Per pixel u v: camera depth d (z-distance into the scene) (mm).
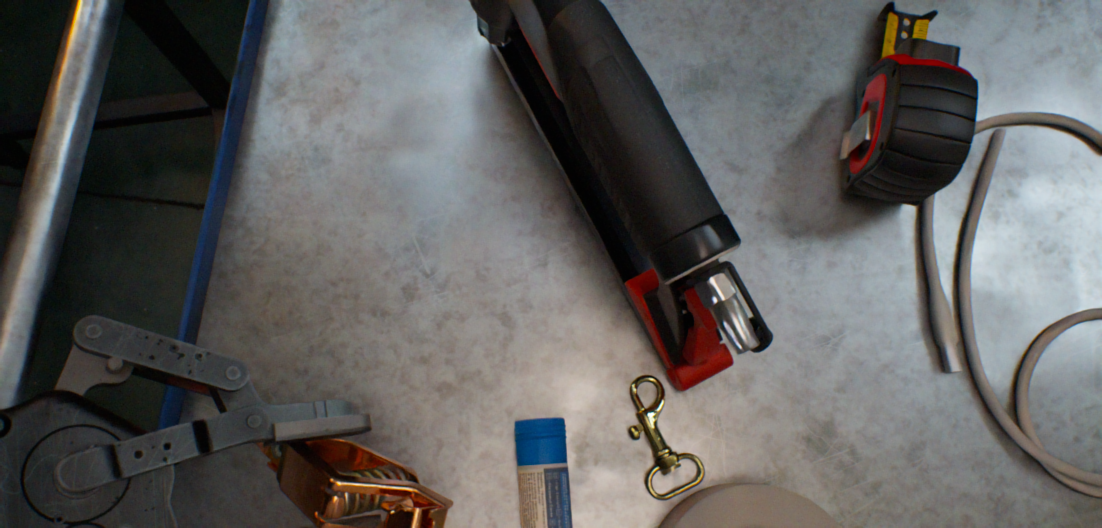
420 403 441
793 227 461
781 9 490
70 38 441
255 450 436
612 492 431
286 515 428
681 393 441
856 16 489
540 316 451
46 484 271
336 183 467
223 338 448
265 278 455
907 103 400
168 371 296
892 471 432
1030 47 484
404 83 480
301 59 483
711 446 435
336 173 468
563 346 447
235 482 432
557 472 410
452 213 463
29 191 422
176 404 433
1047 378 443
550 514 404
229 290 454
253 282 455
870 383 442
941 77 402
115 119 1284
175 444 287
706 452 435
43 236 421
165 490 288
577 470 433
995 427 437
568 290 454
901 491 430
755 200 464
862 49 484
